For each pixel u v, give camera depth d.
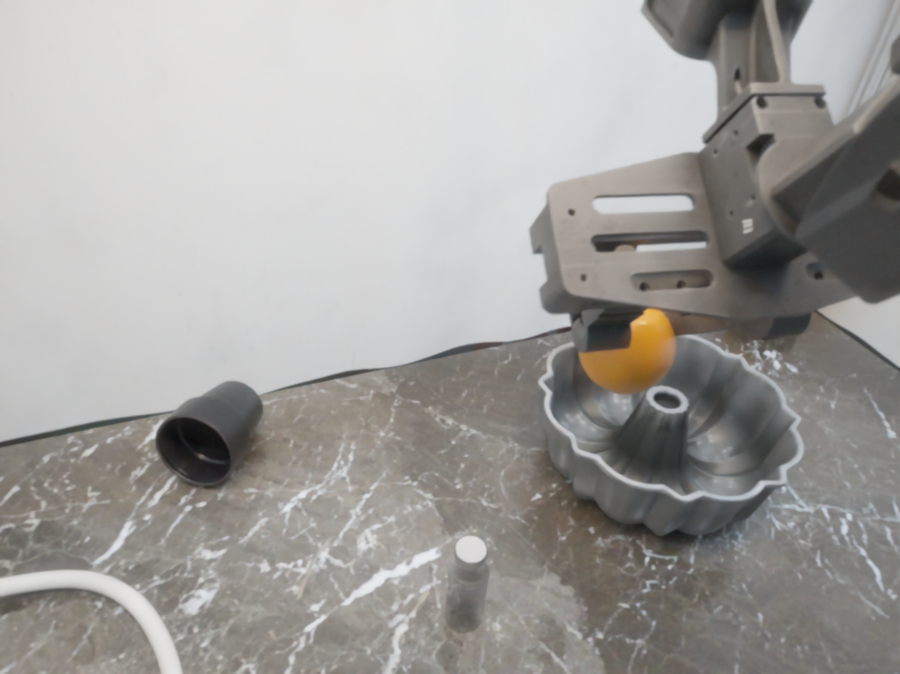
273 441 0.725
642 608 0.585
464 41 0.626
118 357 0.697
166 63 0.544
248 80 0.575
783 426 0.666
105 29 0.519
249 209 0.645
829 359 0.890
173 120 0.572
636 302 0.220
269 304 0.719
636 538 0.644
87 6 0.507
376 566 0.607
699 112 0.777
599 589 0.598
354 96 0.623
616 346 0.264
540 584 0.599
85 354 0.685
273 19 0.554
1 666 0.520
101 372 0.703
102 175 0.583
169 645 0.526
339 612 0.569
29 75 0.521
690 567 0.621
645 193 0.233
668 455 0.669
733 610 0.587
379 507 0.660
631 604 0.587
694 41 0.228
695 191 0.237
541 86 0.686
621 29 0.680
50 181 0.573
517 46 0.657
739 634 0.569
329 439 0.732
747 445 0.712
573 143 0.740
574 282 0.218
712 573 0.616
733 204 0.222
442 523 0.648
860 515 0.679
